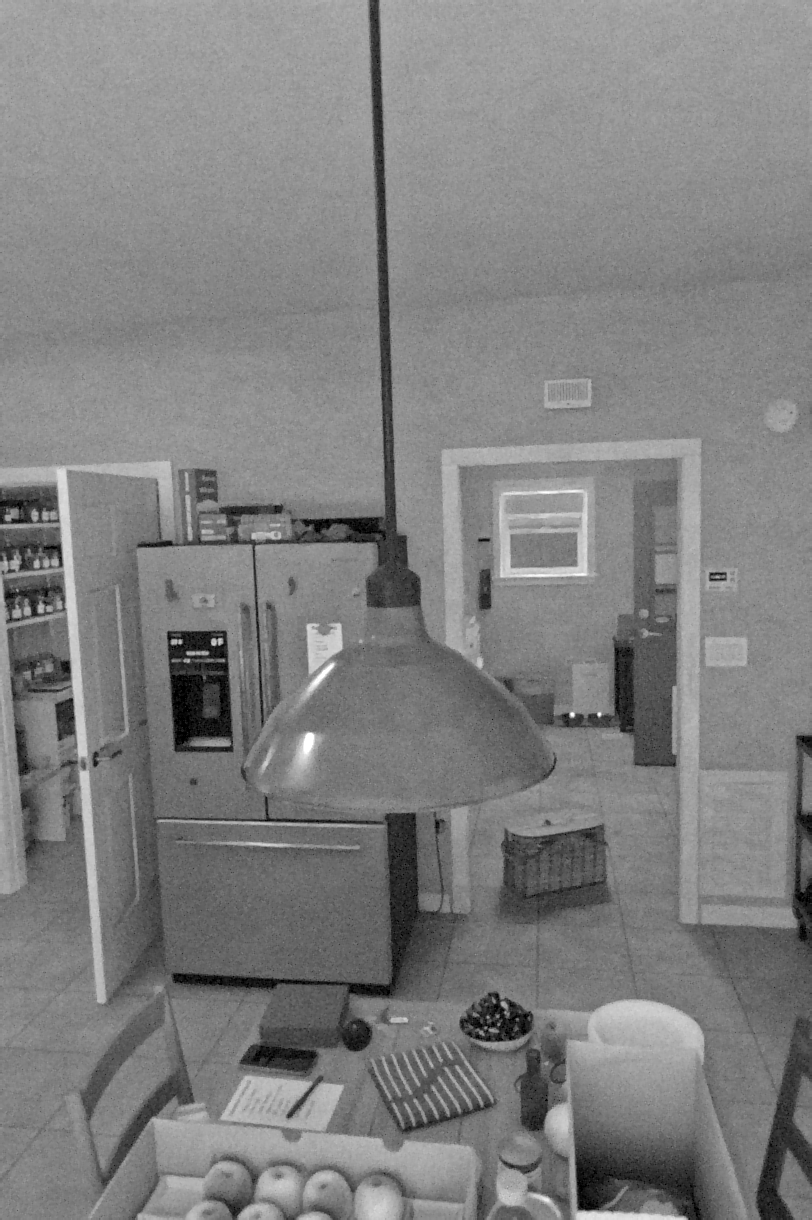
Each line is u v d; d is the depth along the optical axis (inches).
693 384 142.41
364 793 31.34
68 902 168.90
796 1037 59.30
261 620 126.13
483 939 149.06
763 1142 99.66
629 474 296.65
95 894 130.25
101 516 135.00
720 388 141.82
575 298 143.76
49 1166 99.46
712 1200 42.16
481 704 34.22
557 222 107.39
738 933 148.33
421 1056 68.19
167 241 109.91
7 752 172.16
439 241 113.41
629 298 142.42
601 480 298.35
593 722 293.23
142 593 128.57
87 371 158.66
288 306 145.66
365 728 32.53
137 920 145.30
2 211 97.64
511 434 147.97
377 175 34.78
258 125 78.33
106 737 135.09
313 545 123.66
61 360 159.21
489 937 149.70
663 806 212.25
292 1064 68.04
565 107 76.73
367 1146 50.89
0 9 59.54
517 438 147.89
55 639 231.93
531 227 108.97
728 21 63.88
